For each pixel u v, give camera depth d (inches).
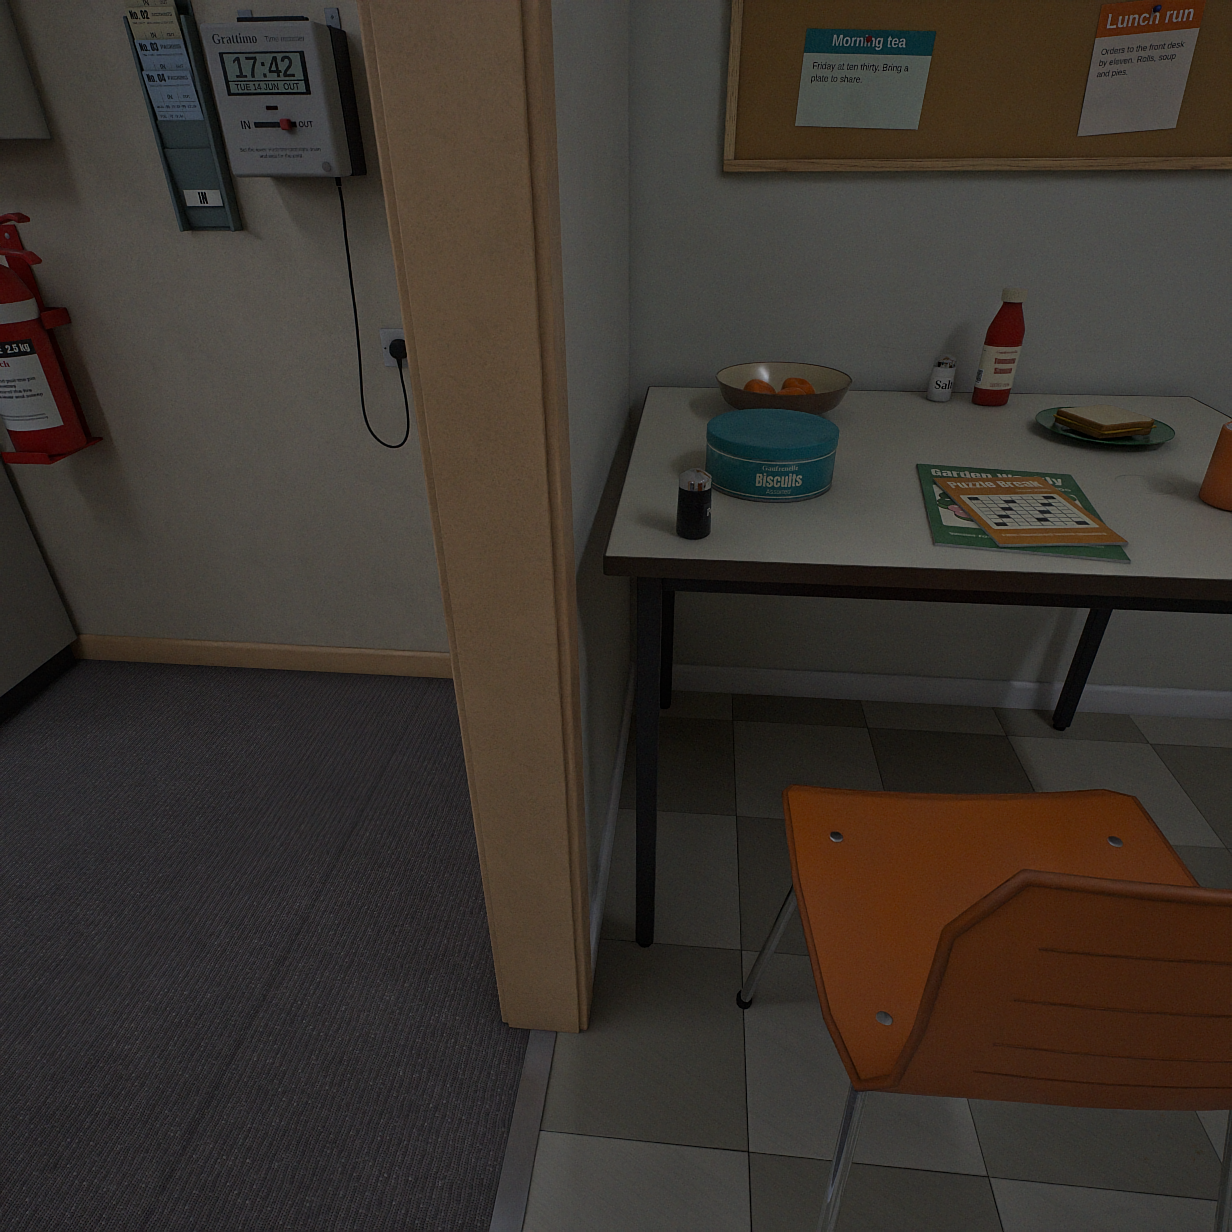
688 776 65.15
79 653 80.59
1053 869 33.66
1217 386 57.35
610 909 53.80
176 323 62.54
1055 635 69.10
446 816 61.40
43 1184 39.64
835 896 32.35
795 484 39.74
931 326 57.17
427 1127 41.83
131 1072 44.44
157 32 51.49
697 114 51.92
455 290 25.37
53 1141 41.36
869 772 65.44
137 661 80.37
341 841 59.24
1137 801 36.10
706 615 71.56
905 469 44.24
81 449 65.82
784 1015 47.12
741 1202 38.76
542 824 37.52
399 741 69.25
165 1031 46.51
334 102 50.28
